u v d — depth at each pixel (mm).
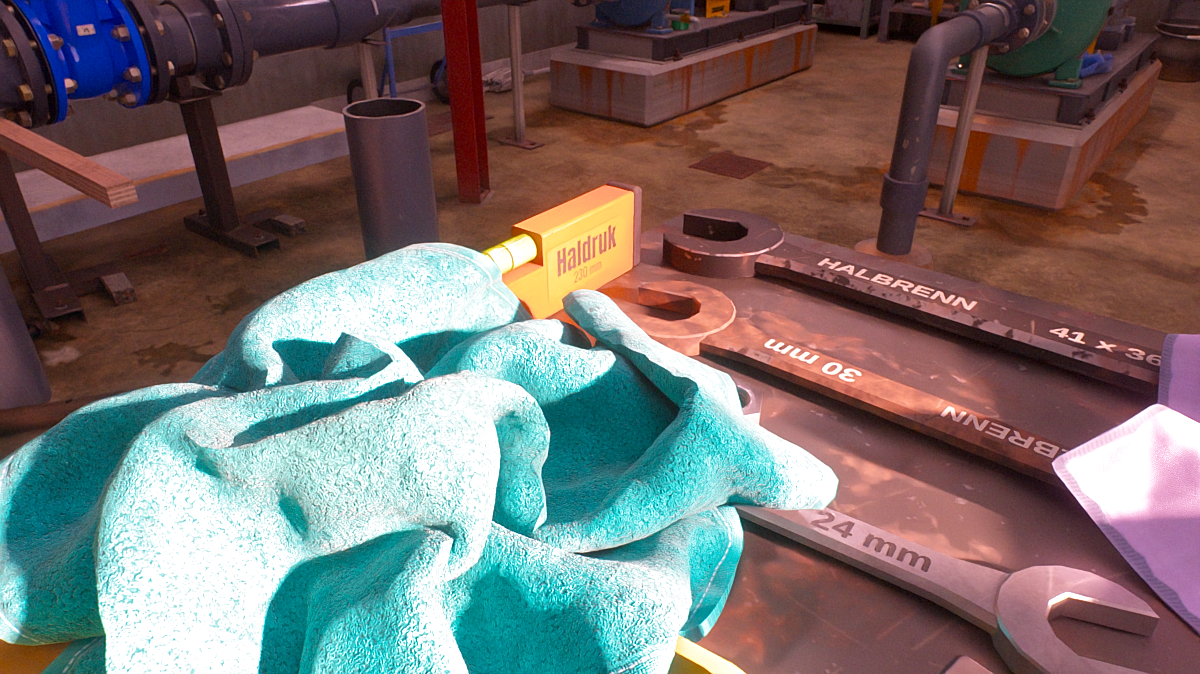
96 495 281
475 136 2510
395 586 218
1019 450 327
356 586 229
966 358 412
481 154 2654
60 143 2670
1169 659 256
